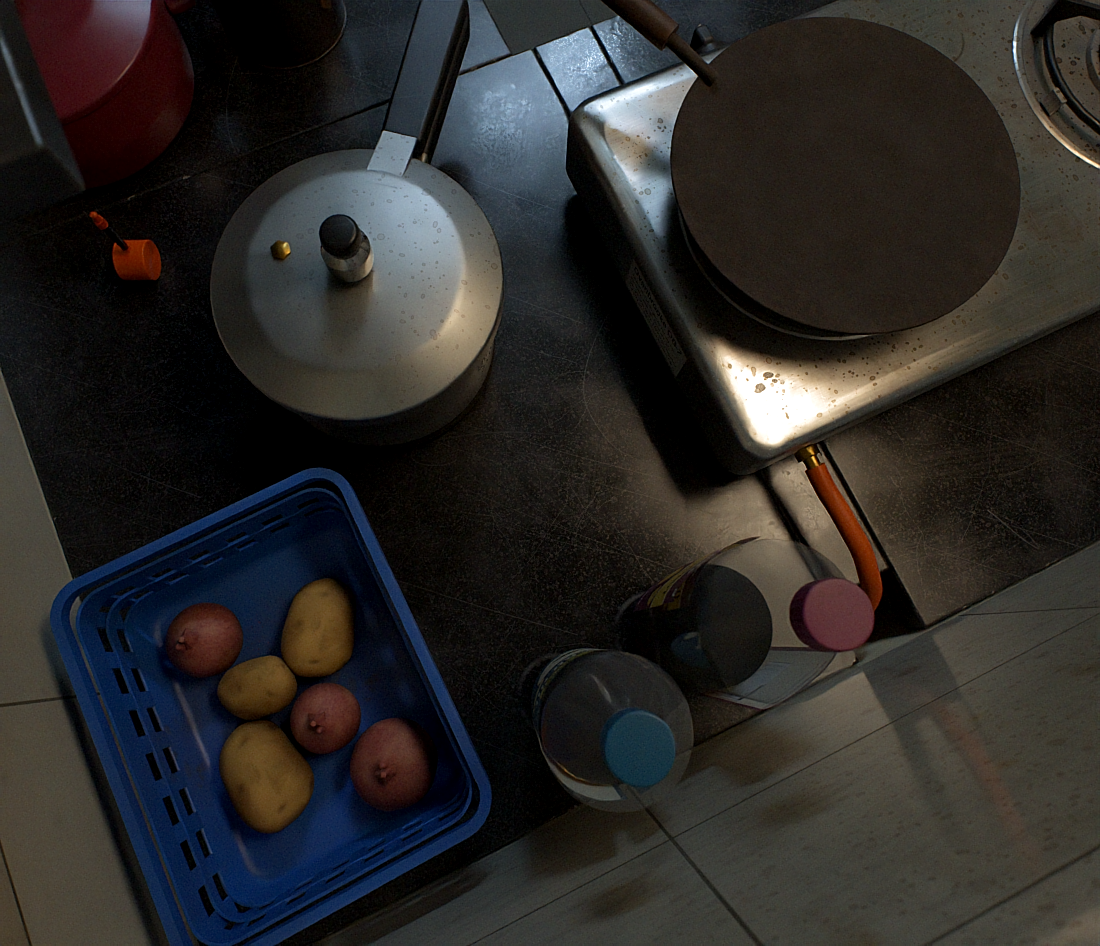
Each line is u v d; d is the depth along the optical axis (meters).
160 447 0.619
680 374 0.595
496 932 0.404
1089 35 0.623
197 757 0.561
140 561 0.510
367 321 0.498
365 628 0.590
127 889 0.497
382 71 0.700
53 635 0.540
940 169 0.547
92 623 0.520
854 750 0.420
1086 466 0.640
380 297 0.501
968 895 0.242
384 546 0.608
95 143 0.611
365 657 0.585
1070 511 0.632
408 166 0.535
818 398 0.549
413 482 0.619
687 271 0.567
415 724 0.548
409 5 0.716
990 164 0.542
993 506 0.630
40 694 0.497
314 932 0.547
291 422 0.627
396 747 0.524
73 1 0.581
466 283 0.510
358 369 0.494
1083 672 0.376
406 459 0.623
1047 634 0.459
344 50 0.703
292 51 0.678
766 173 0.542
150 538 0.603
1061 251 0.580
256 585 0.594
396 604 0.505
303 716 0.536
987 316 0.566
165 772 0.518
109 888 0.479
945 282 0.522
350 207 0.515
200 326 0.642
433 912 0.491
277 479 0.616
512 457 0.626
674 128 0.537
